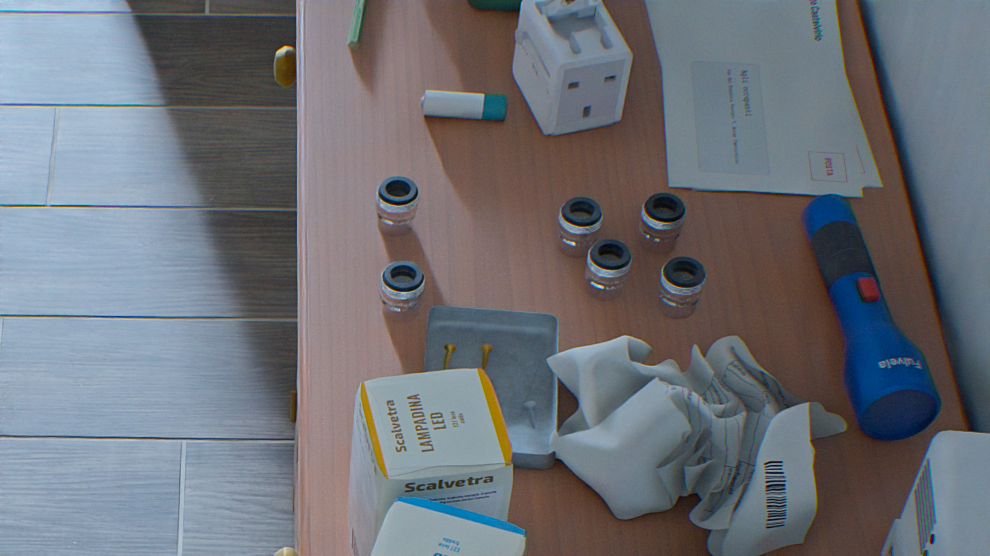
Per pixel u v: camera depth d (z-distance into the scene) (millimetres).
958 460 964
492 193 1220
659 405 1044
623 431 1053
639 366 1088
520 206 1213
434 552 916
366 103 1270
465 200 1217
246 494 2174
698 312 1160
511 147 1244
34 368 2285
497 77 1283
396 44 1303
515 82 1280
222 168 2476
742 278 1176
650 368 1091
